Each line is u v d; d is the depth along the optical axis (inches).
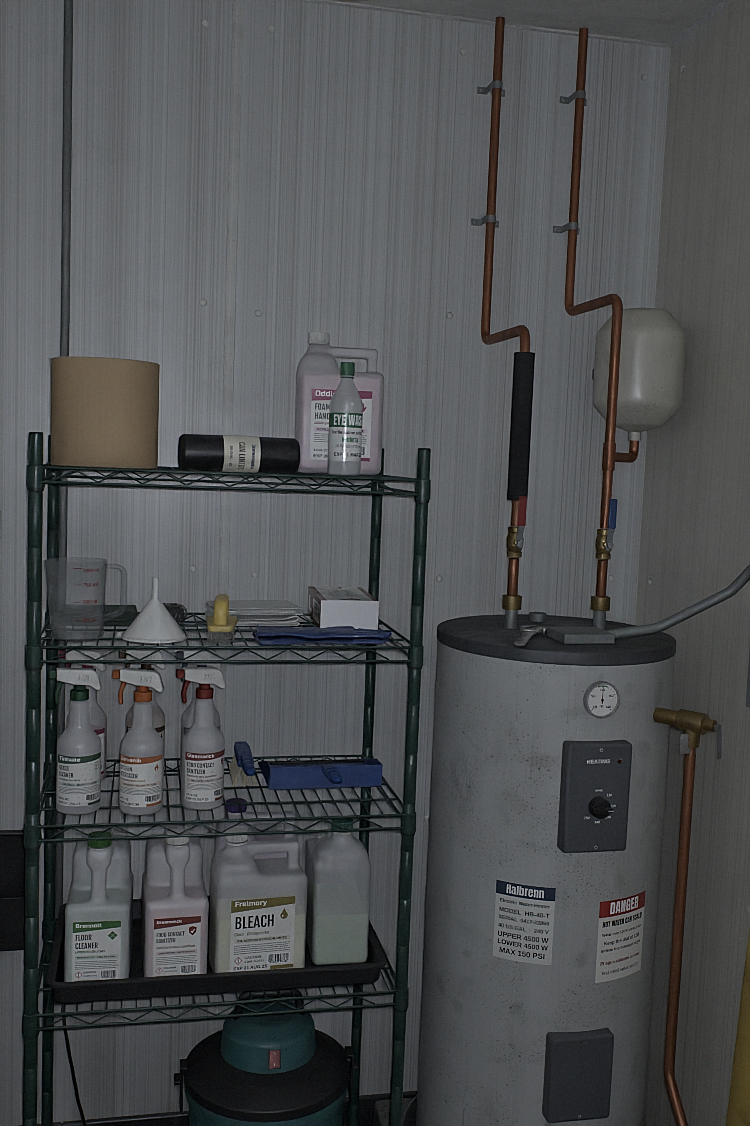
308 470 93.38
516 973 87.62
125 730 93.30
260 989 87.36
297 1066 92.76
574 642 87.01
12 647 97.71
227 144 97.19
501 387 104.79
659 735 89.15
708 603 87.30
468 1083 90.34
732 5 93.92
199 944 87.20
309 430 92.89
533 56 102.17
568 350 105.83
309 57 97.91
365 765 93.55
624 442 108.02
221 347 98.88
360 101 99.25
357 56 98.78
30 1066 82.71
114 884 88.35
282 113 97.91
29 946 81.80
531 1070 88.02
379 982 108.41
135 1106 104.44
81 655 91.39
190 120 96.32
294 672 103.38
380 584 104.26
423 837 107.82
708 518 96.37
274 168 98.25
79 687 83.85
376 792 106.31
